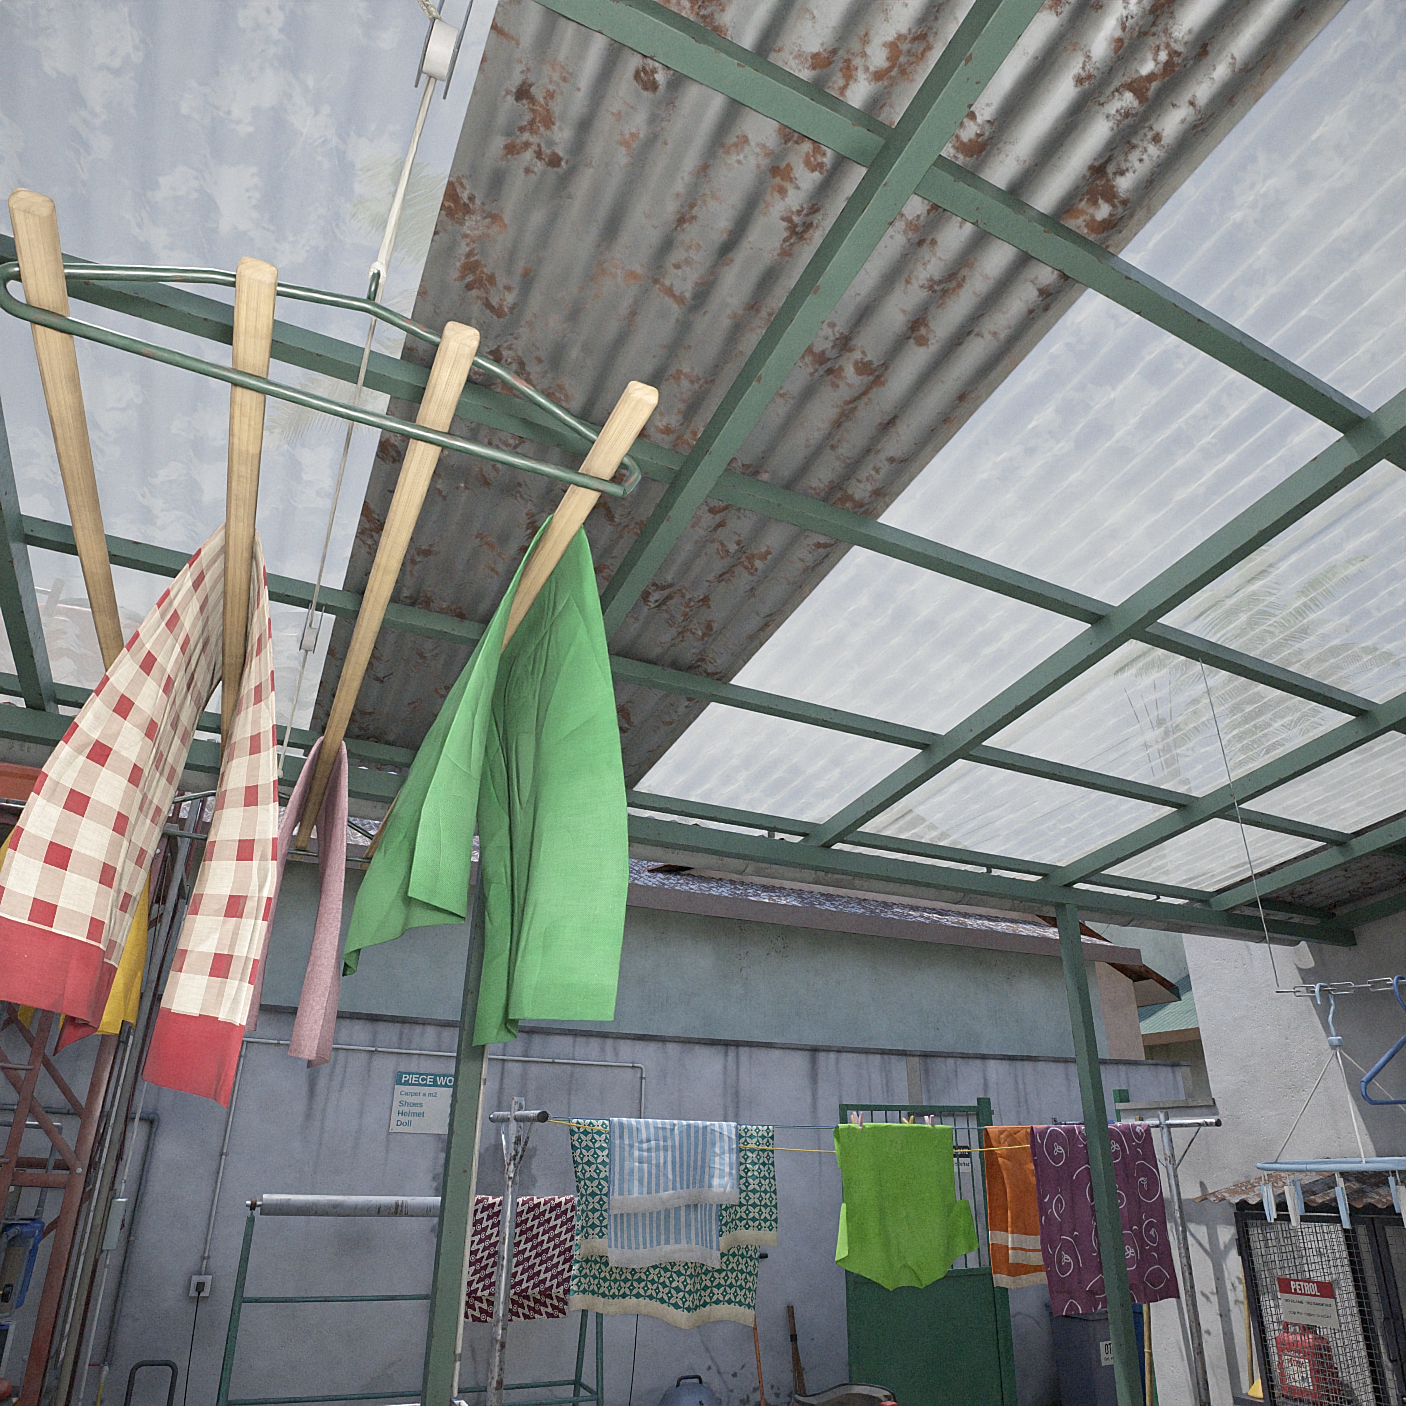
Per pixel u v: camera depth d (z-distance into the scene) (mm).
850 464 1525
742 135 1078
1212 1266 3908
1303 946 3878
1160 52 998
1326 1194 2942
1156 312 1243
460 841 637
